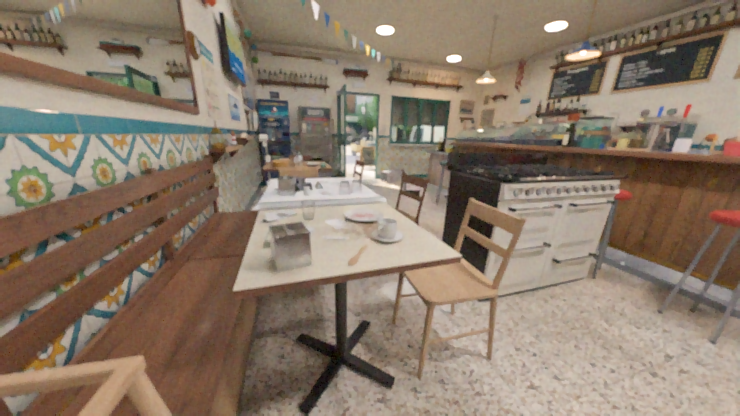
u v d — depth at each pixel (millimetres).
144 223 1015
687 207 1899
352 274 695
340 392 1089
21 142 619
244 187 3407
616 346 1374
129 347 763
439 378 1166
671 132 3126
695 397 1099
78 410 584
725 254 1505
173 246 1260
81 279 767
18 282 540
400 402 1054
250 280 642
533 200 1556
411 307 1653
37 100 666
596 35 4161
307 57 5242
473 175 1692
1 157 573
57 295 686
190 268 1219
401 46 4998
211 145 2119
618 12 3405
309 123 5269
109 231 821
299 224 746
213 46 2365
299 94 5458
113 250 911
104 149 900
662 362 1277
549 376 1188
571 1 3188
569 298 1792
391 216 1197
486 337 1417
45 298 652
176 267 1224
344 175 5307
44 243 660
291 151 5314
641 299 1800
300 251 695
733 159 1601
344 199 1533
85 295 702
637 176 2172
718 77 3022
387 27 4081
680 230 1943
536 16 3611
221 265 1256
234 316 909
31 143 644
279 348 1304
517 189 1476
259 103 4864
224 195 2410
